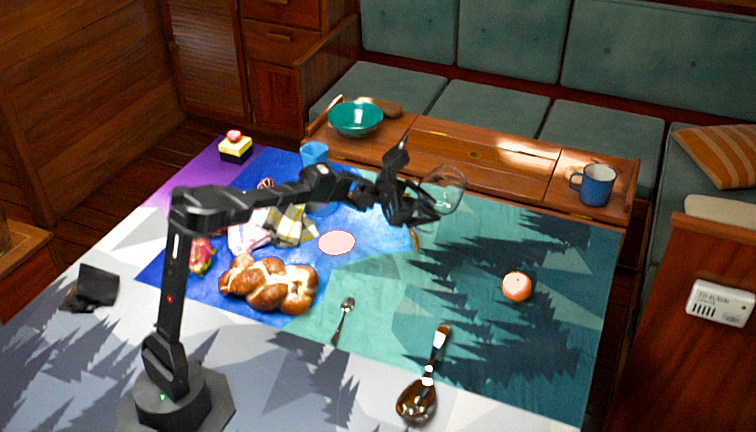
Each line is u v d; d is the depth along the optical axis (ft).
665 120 9.532
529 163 6.557
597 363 7.702
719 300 4.634
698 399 5.352
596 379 7.524
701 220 4.505
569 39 9.199
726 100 8.866
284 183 4.022
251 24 10.003
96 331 4.607
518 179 6.345
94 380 4.284
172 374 3.747
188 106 11.500
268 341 4.540
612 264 5.140
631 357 5.381
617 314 8.299
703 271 4.674
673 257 4.706
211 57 10.710
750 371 4.998
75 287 4.930
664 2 8.658
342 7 9.866
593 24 8.902
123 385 4.254
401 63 10.706
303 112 9.342
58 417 4.069
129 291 4.910
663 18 8.489
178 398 3.834
